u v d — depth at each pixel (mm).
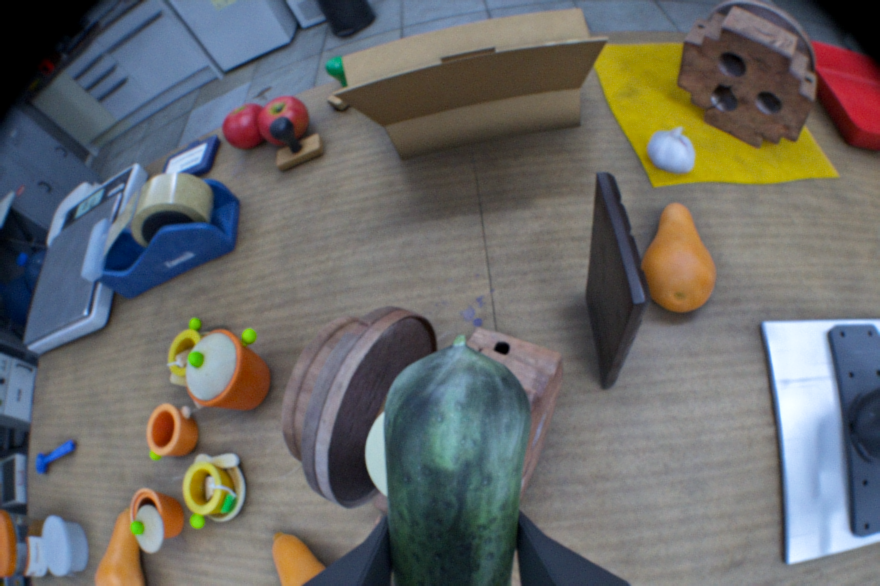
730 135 427
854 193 378
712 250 403
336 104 537
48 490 524
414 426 153
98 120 2097
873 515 291
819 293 368
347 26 1924
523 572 178
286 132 478
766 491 343
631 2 1680
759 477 347
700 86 389
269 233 518
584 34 267
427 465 155
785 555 321
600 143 456
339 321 330
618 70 479
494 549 173
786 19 290
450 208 471
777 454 347
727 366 376
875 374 319
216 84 2168
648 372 390
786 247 386
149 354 521
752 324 378
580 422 393
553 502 382
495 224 455
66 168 1833
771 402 359
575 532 372
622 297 254
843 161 389
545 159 464
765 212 399
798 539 316
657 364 390
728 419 365
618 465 378
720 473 356
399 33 1893
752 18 293
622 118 458
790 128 352
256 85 2036
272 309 488
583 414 394
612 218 243
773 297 379
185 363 458
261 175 552
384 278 466
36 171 1597
